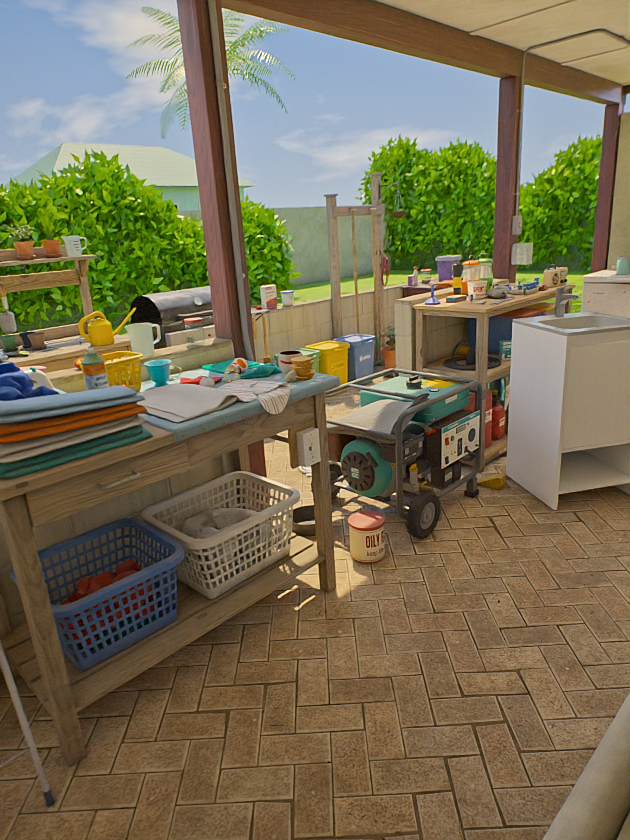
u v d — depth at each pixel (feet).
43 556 6.188
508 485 10.231
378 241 18.121
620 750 1.876
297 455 6.688
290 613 7.170
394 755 5.166
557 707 5.551
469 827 4.523
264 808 4.767
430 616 6.943
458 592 7.359
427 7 9.268
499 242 13.172
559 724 5.363
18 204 29.253
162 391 6.256
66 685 5.079
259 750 5.324
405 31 9.427
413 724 5.476
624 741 1.907
